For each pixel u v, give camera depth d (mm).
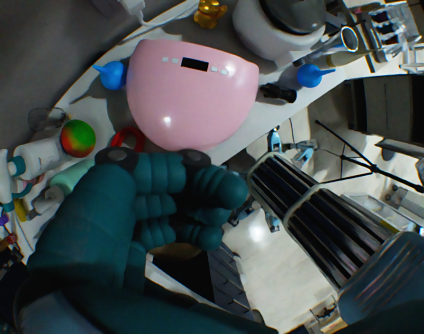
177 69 204
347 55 257
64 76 226
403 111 692
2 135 170
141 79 213
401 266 210
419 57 1184
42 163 192
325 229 484
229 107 246
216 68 212
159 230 62
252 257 1487
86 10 136
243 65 230
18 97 155
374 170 818
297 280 1789
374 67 514
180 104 223
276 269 1619
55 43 144
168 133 250
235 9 233
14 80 124
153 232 61
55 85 223
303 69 290
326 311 2348
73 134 221
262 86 324
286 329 2435
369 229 368
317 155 1278
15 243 314
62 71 209
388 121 831
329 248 415
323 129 1220
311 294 2035
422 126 686
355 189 1494
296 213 583
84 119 280
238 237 1378
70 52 187
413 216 1209
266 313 1965
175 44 196
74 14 127
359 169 1426
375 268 259
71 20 132
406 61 1053
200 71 209
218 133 268
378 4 415
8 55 87
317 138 1233
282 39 215
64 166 296
